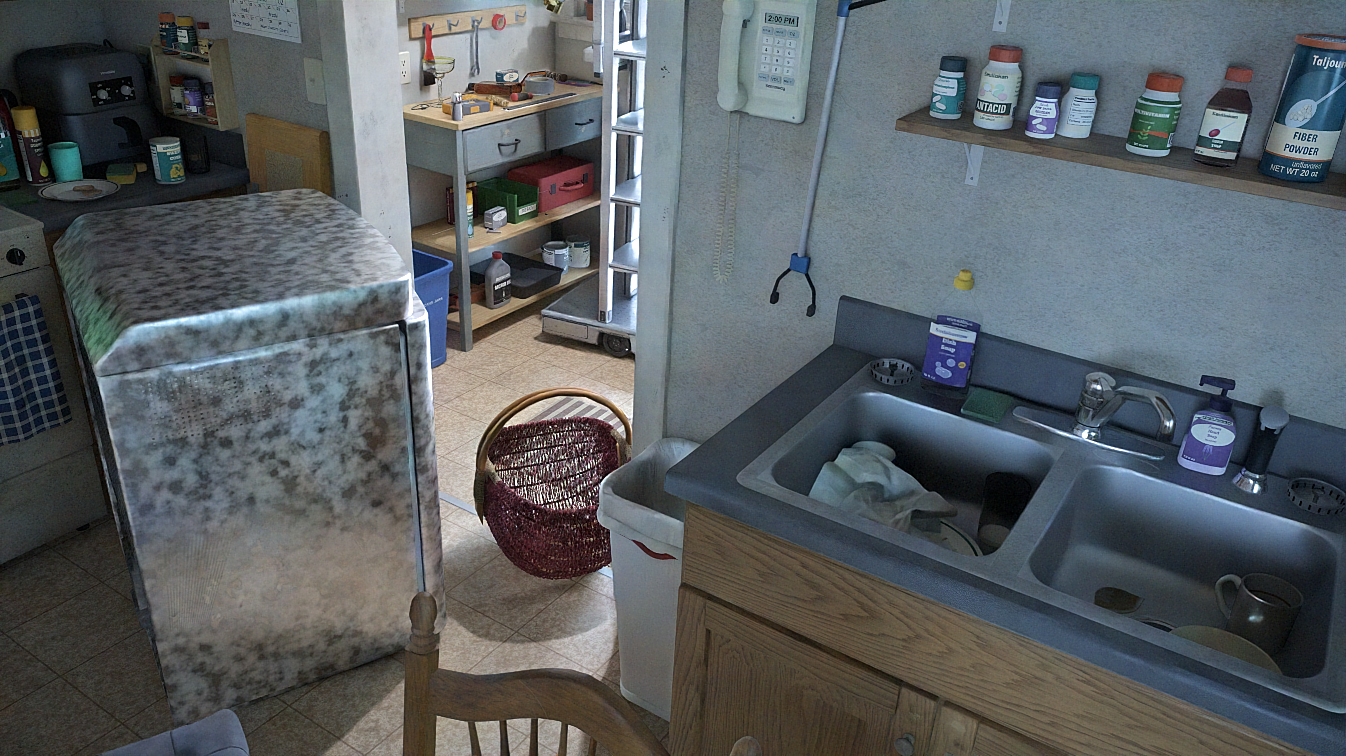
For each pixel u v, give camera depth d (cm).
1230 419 166.1
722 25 189.8
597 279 442.2
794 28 186.1
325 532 224.0
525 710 117.4
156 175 280.6
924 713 150.5
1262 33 150.7
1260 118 154.5
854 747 160.8
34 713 229.7
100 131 285.1
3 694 234.3
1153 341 174.5
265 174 287.4
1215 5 152.7
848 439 189.7
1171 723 129.2
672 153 212.7
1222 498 161.0
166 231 230.9
